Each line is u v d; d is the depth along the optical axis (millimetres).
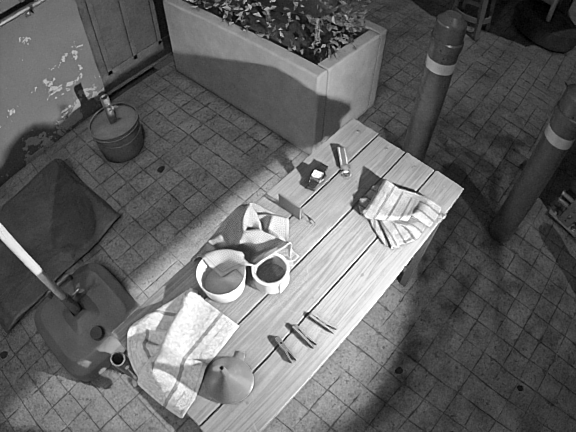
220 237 1180
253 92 2174
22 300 1697
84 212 1991
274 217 1198
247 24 2110
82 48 2040
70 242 1887
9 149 2009
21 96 1896
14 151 2044
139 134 2147
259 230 1156
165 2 2142
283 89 1990
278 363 1005
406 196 1256
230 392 931
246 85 2173
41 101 2021
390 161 1350
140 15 2296
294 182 1295
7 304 1678
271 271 1136
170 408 941
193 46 2258
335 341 1038
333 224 1219
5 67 1723
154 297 1085
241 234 1152
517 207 1742
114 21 2178
